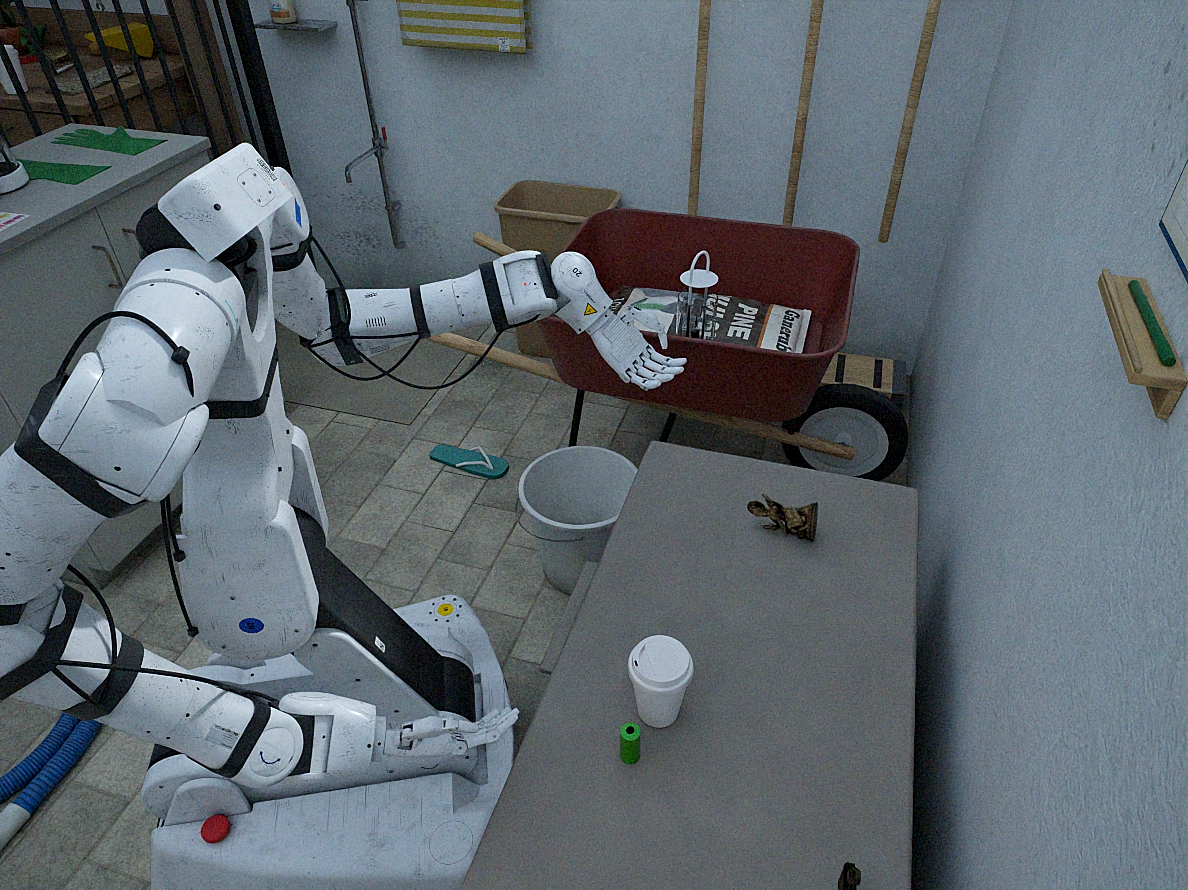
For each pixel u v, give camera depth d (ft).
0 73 8.155
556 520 7.132
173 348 2.191
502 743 4.631
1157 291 2.602
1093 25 4.037
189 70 8.403
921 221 8.161
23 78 8.307
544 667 4.209
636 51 8.000
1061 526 3.101
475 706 4.902
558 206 9.108
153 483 2.196
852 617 4.361
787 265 7.706
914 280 8.548
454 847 4.001
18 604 2.352
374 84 9.054
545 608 6.732
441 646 4.598
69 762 5.636
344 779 4.262
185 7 8.447
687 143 8.397
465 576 7.017
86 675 2.585
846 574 4.596
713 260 7.897
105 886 5.085
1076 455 3.082
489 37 8.039
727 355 6.118
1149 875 1.974
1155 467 2.371
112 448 2.117
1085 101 3.917
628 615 4.398
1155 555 2.265
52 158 6.473
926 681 5.105
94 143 6.718
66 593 2.638
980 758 3.598
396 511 7.657
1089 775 2.426
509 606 6.754
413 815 4.129
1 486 2.152
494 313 4.165
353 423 8.723
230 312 2.492
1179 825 1.882
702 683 4.060
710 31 7.689
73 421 2.062
